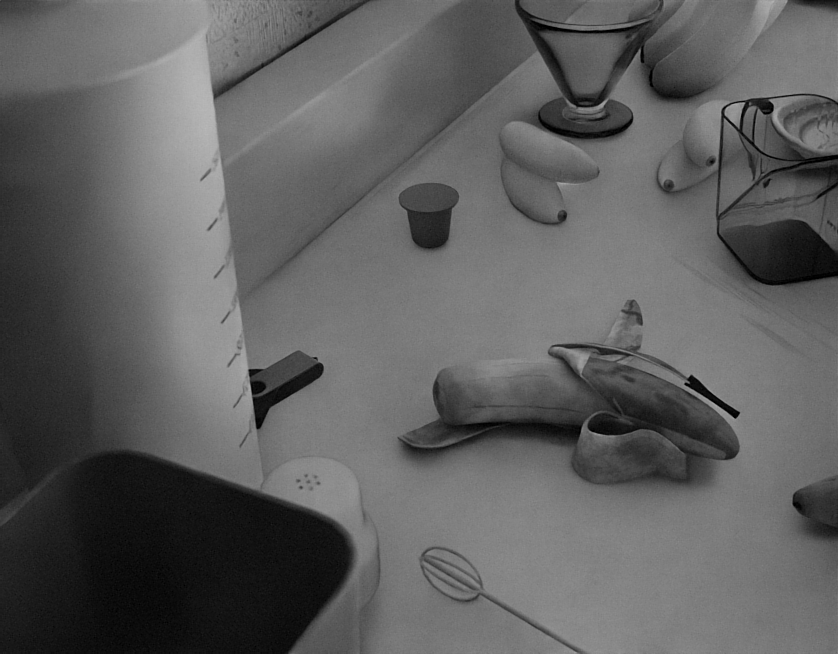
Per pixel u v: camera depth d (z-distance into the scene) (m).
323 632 0.350
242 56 0.762
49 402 0.456
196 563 0.426
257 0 0.760
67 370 0.445
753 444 0.597
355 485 0.495
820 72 0.958
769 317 0.685
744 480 0.577
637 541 0.547
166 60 0.398
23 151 0.393
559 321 0.691
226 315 0.475
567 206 0.797
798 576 0.525
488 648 0.501
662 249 0.749
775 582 0.523
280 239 0.740
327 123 0.753
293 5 0.796
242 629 0.433
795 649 0.492
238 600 0.425
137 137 0.405
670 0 0.980
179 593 0.440
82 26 0.397
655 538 0.548
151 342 0.447
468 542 0.552
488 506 0.571
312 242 0.774
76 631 0.429
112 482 0.418
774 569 0.529
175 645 0.458
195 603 0.439
